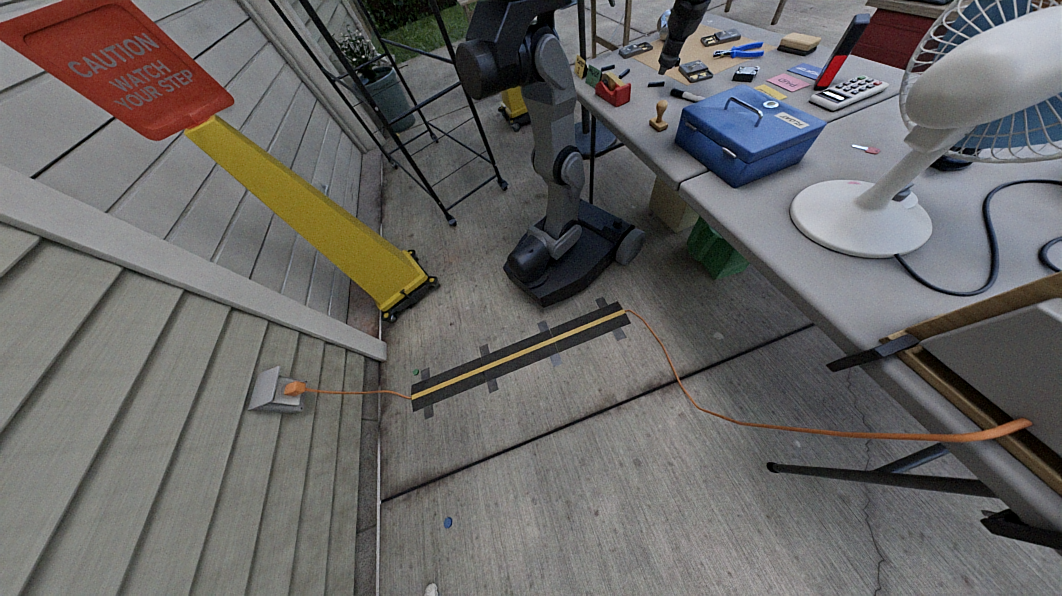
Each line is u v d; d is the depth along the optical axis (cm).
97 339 58.3
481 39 61.1
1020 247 44.9
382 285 139.6
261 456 77.4
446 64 374.2
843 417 94.0
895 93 69.9
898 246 47.4
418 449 117.1
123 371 59.5
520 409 117.1
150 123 74.6
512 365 127.6
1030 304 29.2
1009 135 34.4
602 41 249.1
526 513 98.0
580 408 112.5
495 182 207.3
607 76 92.2
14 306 50.6
